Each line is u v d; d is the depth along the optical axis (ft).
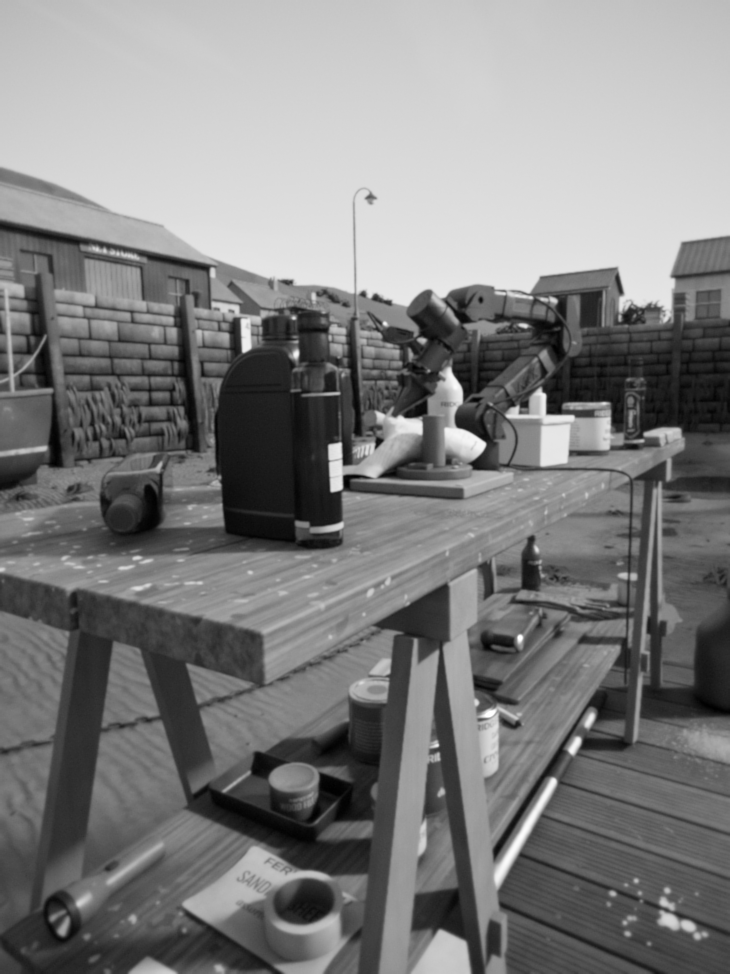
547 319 4.196
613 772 5.357
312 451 2.058
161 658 3.499
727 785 5.155
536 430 4.301
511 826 4.713
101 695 3.199
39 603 1.808
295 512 2.136
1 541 2.336
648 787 5.145
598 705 6.305
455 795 2.567
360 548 2.117
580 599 6.856
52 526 2.600
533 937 3.748
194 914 2.838
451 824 2.641
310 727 4.426
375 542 2.200
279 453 2.198
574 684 4.998
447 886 2.970
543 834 4.621
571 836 4.594
